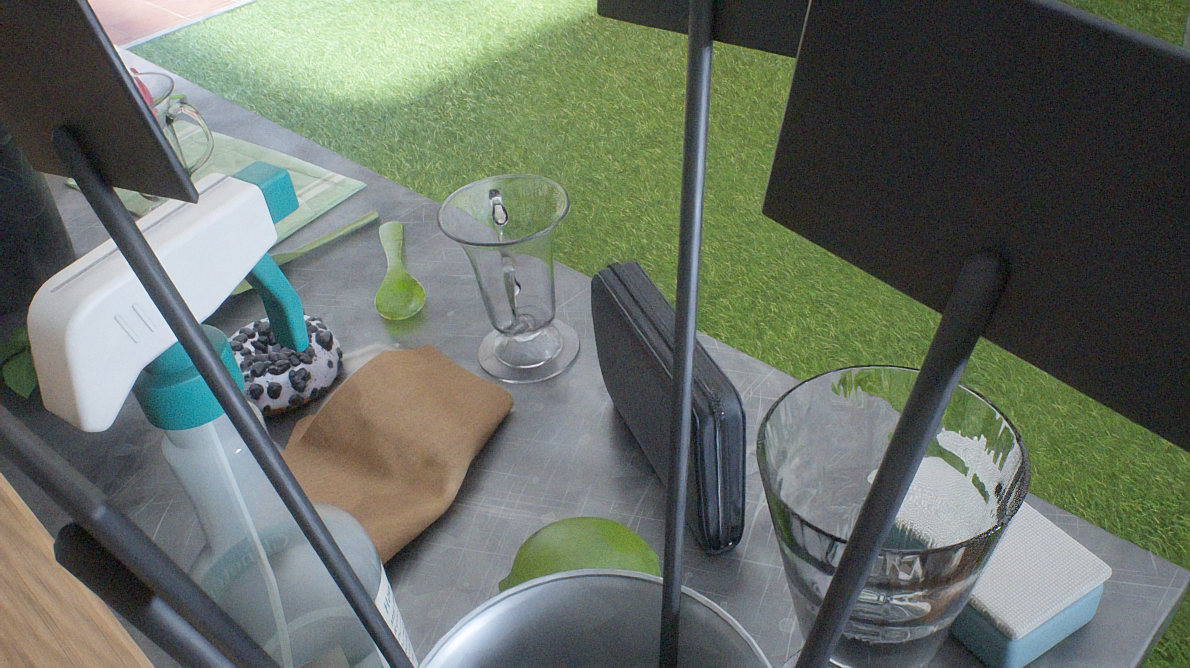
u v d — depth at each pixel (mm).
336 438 569
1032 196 122
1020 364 1859
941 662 446
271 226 330
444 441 552
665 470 514
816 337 1988
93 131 182
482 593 501
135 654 232
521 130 2815
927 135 128
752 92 2839
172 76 1066
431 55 3297
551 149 2692
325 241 767
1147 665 1368
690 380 264
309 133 2928
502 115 2885
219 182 322
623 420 587
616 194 2478
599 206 2443
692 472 469
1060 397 1782
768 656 457
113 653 232
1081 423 1731
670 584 298
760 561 499
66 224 838
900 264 140
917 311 2013
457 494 555
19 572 254
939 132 127
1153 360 122
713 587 490
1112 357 125
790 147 144
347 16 3643
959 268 134
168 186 176
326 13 3686
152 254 204
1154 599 460
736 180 2475
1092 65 110
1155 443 1689
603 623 327
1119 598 462
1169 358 120
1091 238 120
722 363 618
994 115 121
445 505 540
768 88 2841
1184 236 112
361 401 562
